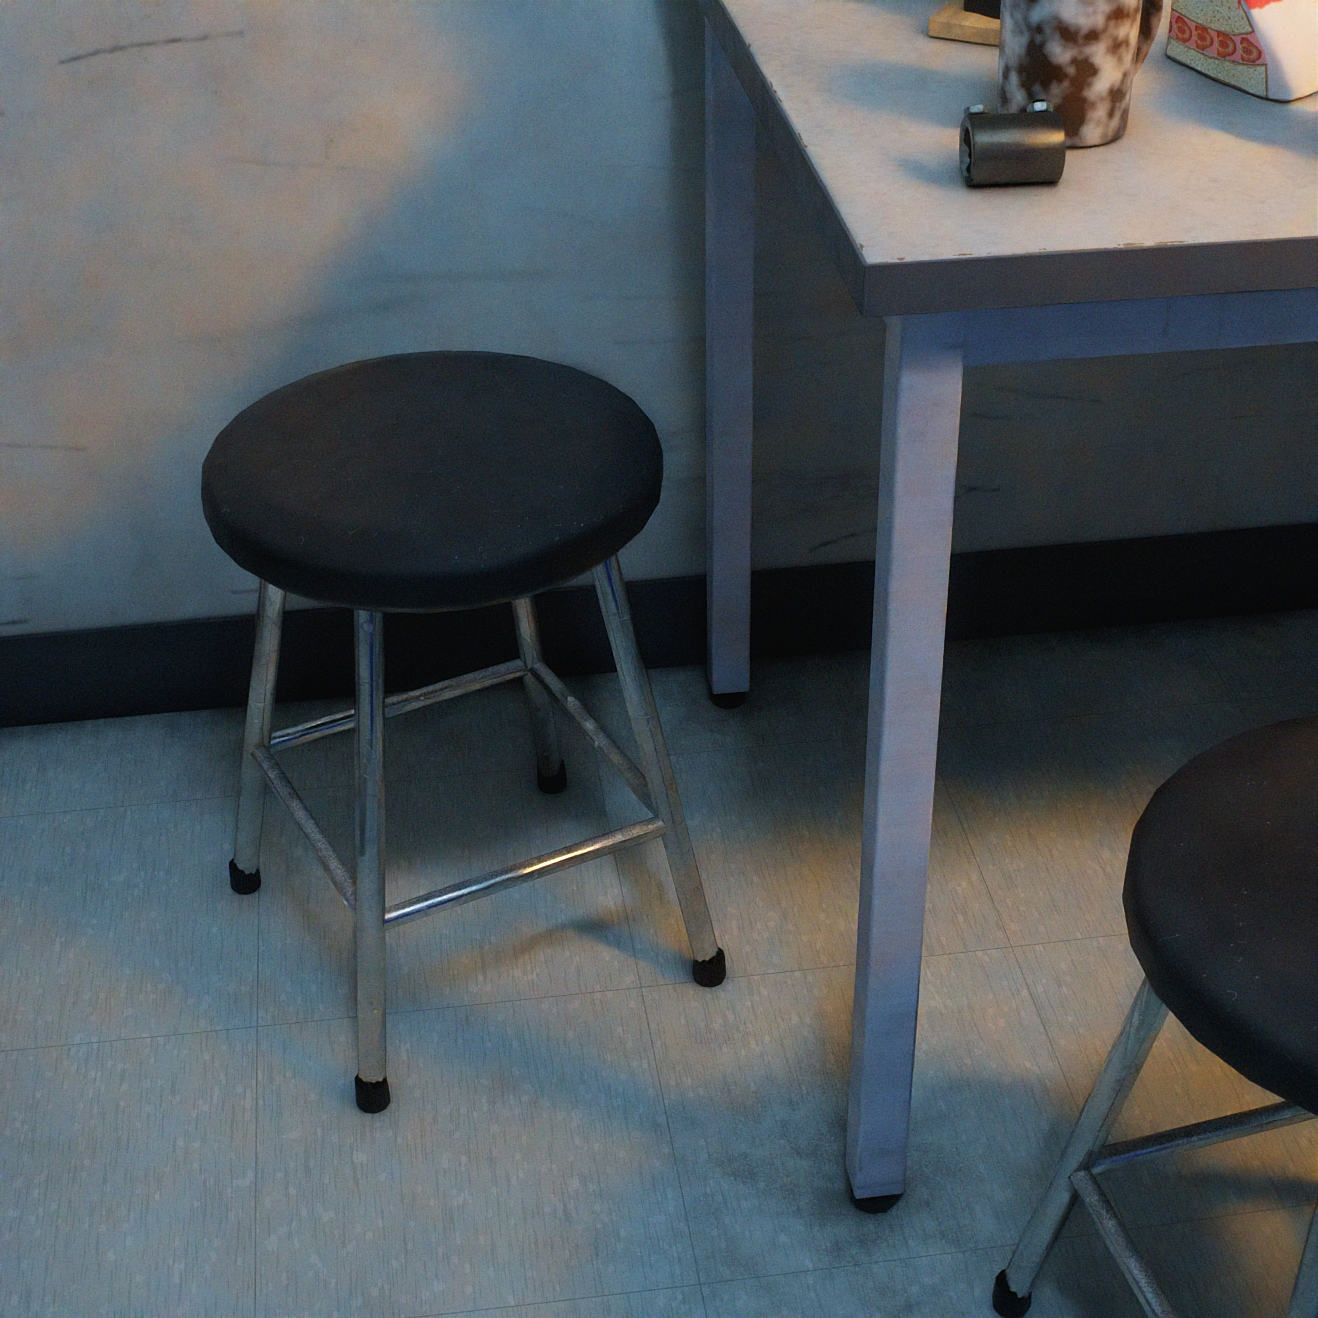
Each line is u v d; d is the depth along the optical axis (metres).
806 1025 1.702
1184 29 1.339
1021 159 1.165
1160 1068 1.655
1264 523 2.130
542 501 1.466
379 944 1.575
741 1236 1.525
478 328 1.898
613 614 1.571
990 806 1.930
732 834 1.902
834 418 1.998
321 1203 1.554
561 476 1.494
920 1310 1.468
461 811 1.935
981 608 2.131
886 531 1.237
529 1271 1.501
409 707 1.806
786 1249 1.514
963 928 1.795
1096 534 2.109
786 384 1.971
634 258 1.883
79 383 1.873
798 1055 1.675
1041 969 1.751
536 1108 1.631
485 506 1.461
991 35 1.378
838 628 2.120
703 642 2.107
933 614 1.260
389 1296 1.483
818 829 1.907
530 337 1.910
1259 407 2.055
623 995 1.734
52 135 1.749
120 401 1.887
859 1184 1.519
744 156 1.757
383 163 1.804
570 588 2.054
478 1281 1.494
